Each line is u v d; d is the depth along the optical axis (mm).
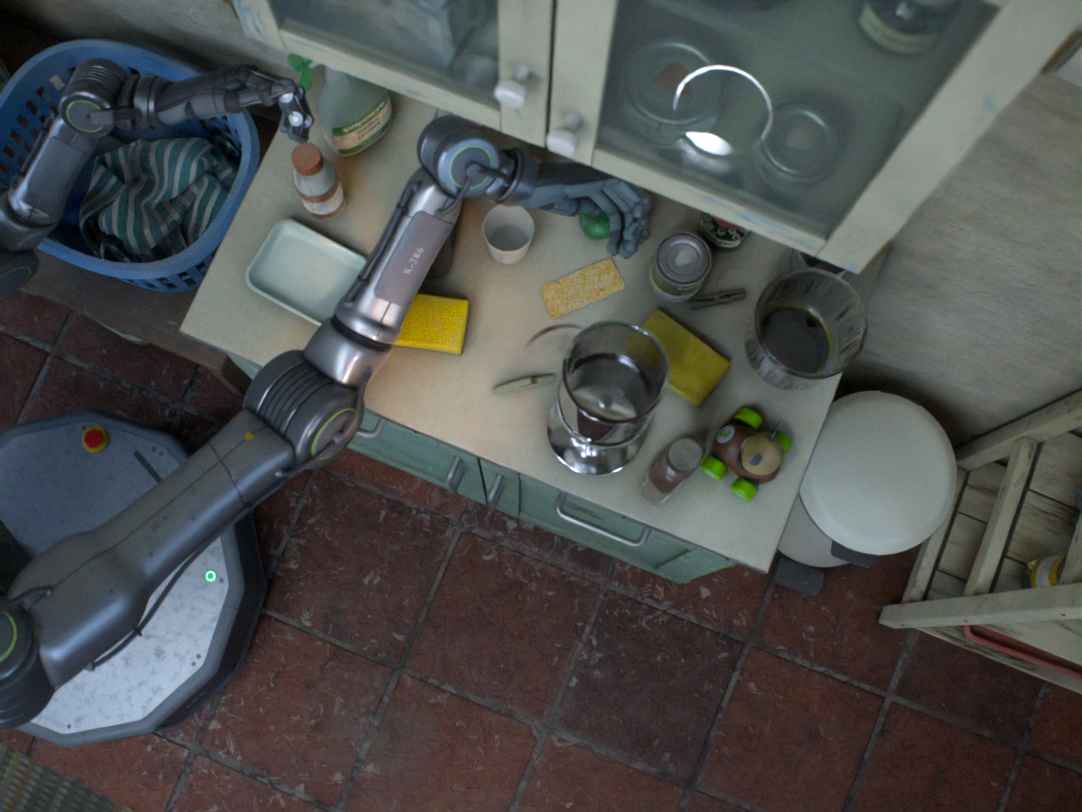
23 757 2255
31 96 1833
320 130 1580
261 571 2258
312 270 1539
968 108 761
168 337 1961
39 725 2024
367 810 2262
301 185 1447
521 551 2365
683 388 1506
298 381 1339
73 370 2403
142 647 2055
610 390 1336
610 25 849
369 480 2379
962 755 2311
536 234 1561
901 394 2170
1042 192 1296
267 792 2263
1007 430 2038
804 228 1061
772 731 2311
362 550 2354
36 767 2252
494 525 2371
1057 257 1425
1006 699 2333
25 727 2023
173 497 1270
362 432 1602
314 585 2339
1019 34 663
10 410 2384
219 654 2062
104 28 1971
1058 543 1920
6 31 2057
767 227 1080
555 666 2323
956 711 2326
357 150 1560
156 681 2045
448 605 2339
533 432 1514
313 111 1585
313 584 2339
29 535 2084
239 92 1401
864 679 2335
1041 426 1879
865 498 1958
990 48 689
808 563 2318
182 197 1877
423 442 1824
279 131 1578
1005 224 1404
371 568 2348
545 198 1359
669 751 2299
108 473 2109
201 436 2386
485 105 1073
